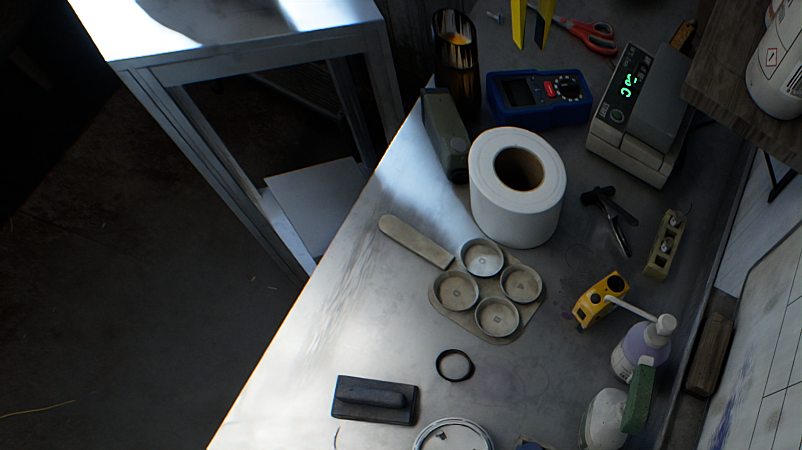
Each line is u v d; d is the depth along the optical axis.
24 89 1.337
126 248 1.356
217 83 1.481
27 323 1.258
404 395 0.684
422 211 0.770
